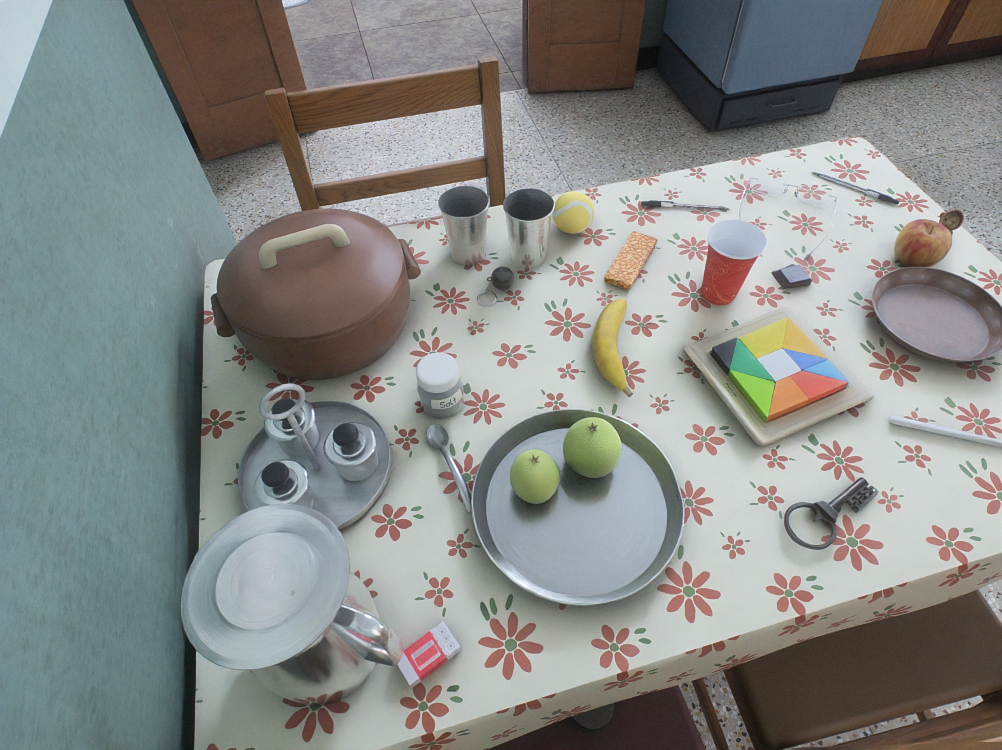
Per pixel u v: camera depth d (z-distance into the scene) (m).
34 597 0.453
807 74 2.367
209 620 0.480
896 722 1.260
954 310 0.909
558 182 2.354
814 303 0.932
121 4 0.956
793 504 0.727
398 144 2.528
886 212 1.053
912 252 0.938
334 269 0.812
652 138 2.514
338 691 0.588
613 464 0.726
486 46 3.009
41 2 0.687
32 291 0.541
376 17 3.222
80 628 0.499
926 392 0.831
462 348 0.894
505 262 1.000
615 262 0.974
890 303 0.921
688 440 0.795
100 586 0.540
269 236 0.857
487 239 1.034
